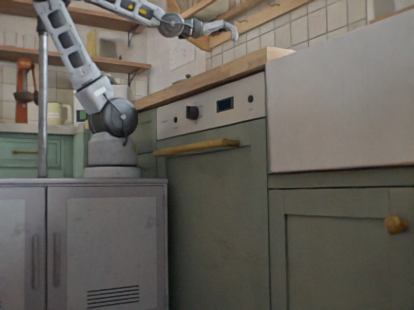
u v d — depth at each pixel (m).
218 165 1.384
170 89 1.565
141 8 1.577
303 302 1.086
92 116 1.643
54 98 2.948
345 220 0.987
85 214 1.410
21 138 2.332
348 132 0.929
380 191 0.907
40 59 1.836
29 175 2.303
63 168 2.410
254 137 1.232
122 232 1.464
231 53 2.444
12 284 1.300
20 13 2.853
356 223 0.964
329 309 1.020
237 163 1.306
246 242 1.267
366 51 0.893
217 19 2.456
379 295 0.915
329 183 1.015
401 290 0.866
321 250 1.042
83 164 2.304
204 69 2.680
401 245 0.867
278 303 1.145
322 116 0.986
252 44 2.298
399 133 0.834
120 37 3.213
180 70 2.911
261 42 2.240
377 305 0.918
